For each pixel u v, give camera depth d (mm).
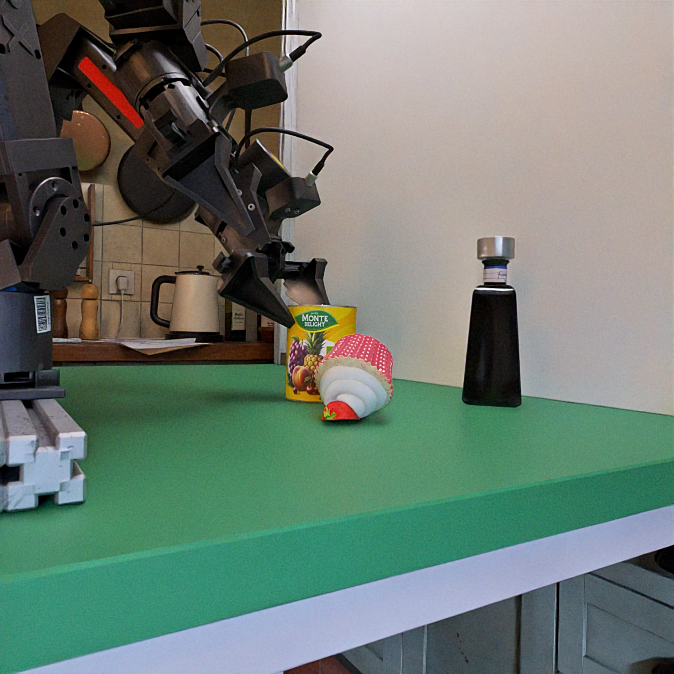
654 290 570
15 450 225
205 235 2105
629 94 596
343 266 1067
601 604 863
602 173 621
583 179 640
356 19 1042
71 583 178
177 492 260
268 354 1577
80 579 179
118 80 524
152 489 264
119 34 523
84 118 1765
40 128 356
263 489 268
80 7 1887
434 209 852
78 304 1890
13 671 170
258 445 369
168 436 393
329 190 1115
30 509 230
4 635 169
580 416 536
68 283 365
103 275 1927
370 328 989
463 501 265
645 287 578
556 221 670
